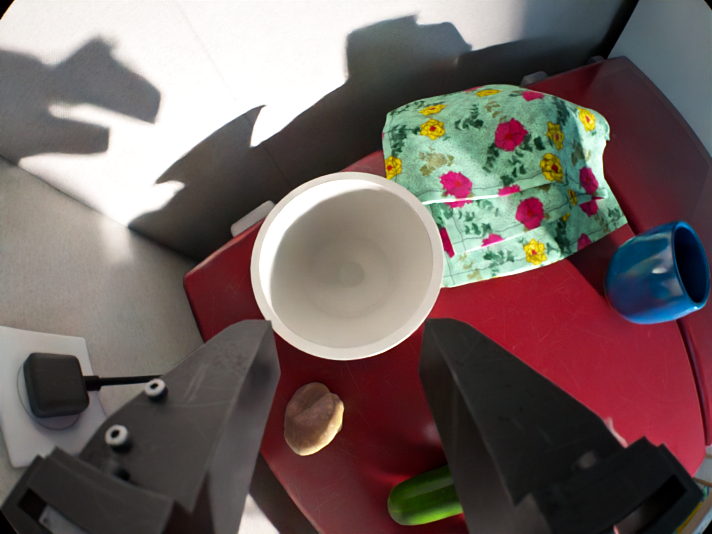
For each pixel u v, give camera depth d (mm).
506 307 206
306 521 234
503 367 69
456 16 240
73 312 138
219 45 164
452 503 134
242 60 190
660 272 118
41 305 107
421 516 134
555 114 175
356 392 202
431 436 186
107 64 112
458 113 223
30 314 94
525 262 204
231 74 197
